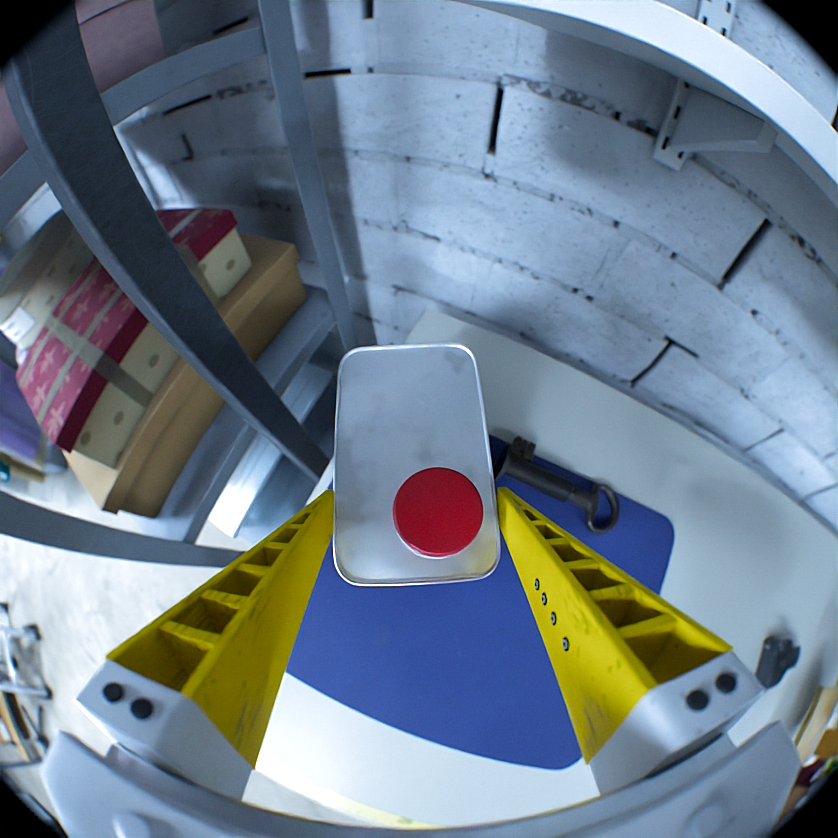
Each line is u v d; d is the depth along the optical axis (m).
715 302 0.243
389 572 0.123
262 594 0.062
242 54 0.118
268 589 0.065
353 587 0.289
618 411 0.362
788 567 0.258
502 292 0.406
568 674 0.056
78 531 0.174
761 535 0.286
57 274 0.253
